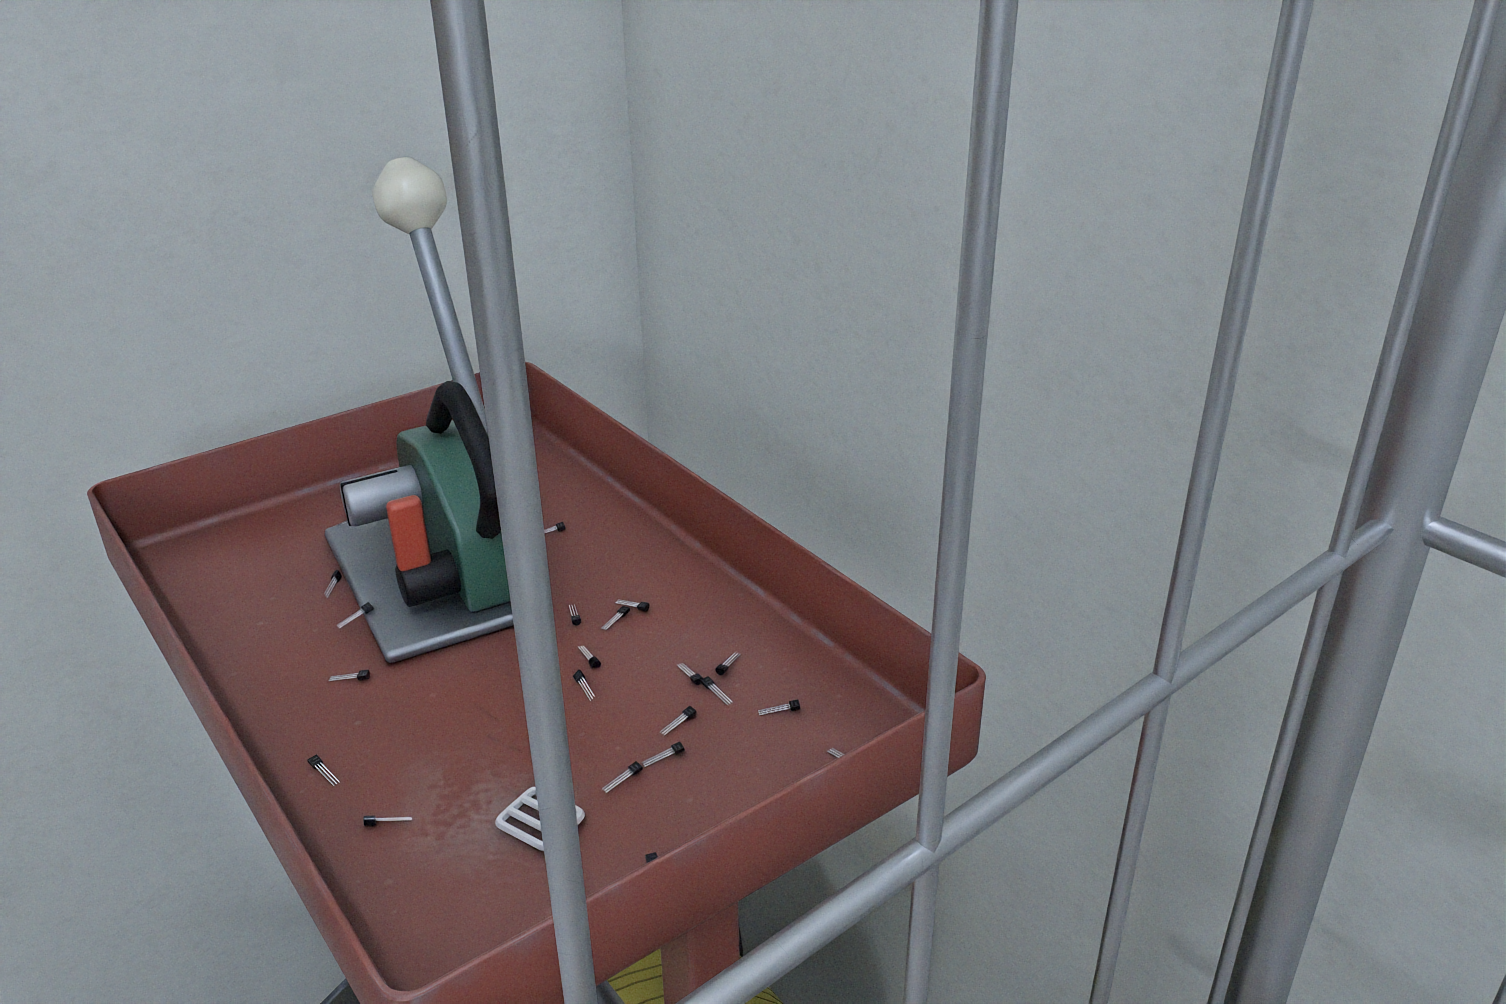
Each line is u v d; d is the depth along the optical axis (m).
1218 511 0.566
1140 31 0.520
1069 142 0.567
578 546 0.673
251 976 0.967
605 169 0.867
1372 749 0.540
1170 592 0.314
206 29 0.681
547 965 0.410
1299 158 0.482
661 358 0.931
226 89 0.699
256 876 0.931
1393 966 0.567
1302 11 0.241
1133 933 0.706
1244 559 0.562
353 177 0.763
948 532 0.234
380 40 0.740
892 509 0.761
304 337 0.785
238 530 0.691
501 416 0.157
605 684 0.572
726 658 0.587
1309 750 0.442
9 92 0.638
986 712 0.750
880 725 0.545
